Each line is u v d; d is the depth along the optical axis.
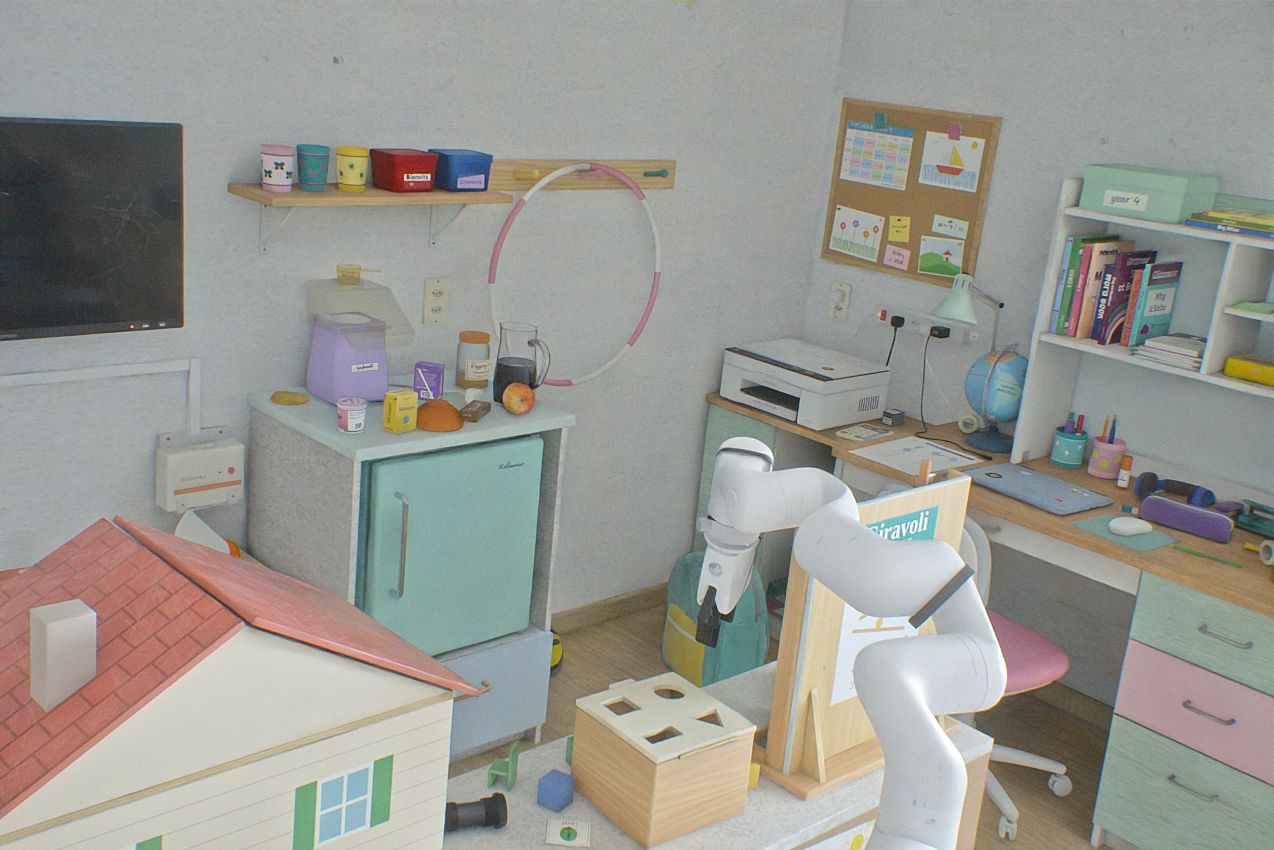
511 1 3.481
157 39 2.921
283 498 3.201
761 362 4.166
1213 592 3.053
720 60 4.021
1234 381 3.336
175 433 3.168
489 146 3.552
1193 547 3.272
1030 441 3.804
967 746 2.116
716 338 4.334
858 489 3.874
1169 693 3.179
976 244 4.065
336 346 3.174
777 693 1.938
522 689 3.464
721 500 1.845
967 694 1.495
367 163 3.327
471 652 3.339
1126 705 3.259
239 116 3.082
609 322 4.004
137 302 2.911
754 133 4.199
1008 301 4.032
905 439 3.910
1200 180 3.434
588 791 1.861
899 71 4.211
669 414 4.282
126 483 3.137
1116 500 3.558
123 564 1.306
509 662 3.407
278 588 1.418
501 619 3.374
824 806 1.913
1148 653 3.202
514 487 3.286
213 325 3.173
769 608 4.351
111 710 1.146
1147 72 3.662
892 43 4.218
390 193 3.209
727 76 4.058
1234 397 3.571
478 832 1.776
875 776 2.003
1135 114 3.697
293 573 3.209
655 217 4.015
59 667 1.164
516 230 3.683
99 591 1.283
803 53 4.249
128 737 1.161
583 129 3.746
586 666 4.018
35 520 3.023
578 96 3.704
